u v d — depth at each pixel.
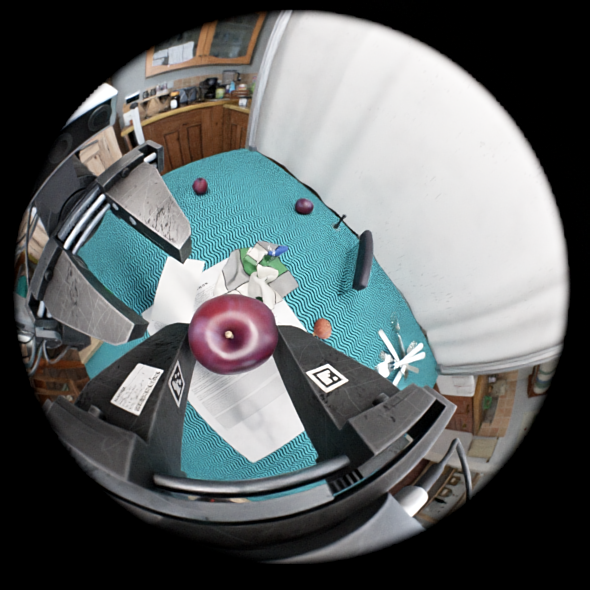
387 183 0.295
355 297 0.392
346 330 0.355
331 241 0.433
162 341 0.054
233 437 0.212
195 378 0.239
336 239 0.441
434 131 0.115
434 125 0.104
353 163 0.320
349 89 0.155
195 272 0.305
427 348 0.418
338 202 0.454
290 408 0.265
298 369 0.060
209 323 0.059
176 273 0.291
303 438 0.244
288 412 0.261
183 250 0.069
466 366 0.283
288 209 0.432
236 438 0.212
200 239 0.333
